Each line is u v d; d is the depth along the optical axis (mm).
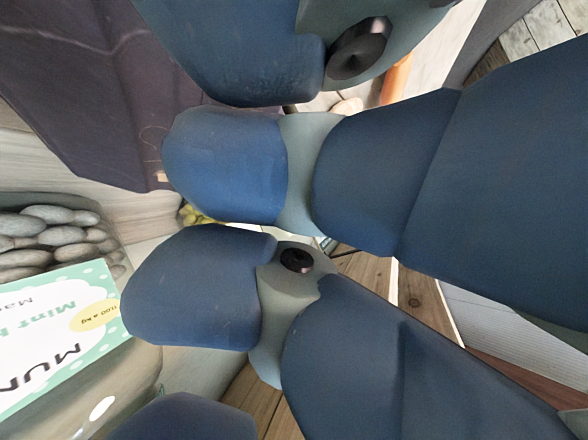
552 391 1095
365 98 229
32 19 65
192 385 272
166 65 79
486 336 1598
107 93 80
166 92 88
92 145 98
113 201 167
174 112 95
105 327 123
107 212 179
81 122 88
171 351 267
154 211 213
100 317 123
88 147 99
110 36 69
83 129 91
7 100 85
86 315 121
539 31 2637
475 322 1713
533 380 1130
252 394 252
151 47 75
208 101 95
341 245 753
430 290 671
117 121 90
